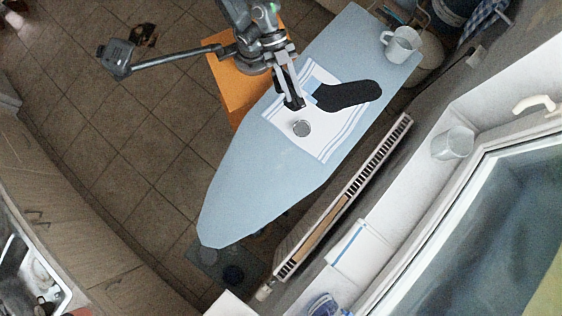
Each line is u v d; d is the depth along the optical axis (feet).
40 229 3.957
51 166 5.923
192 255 6.269
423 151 3.354
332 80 3.681
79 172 6.455
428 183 3.318
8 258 3.604
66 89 6.662
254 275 6.230
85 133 6.547
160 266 6.254
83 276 3.976
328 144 3.603
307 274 3.646
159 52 6.740
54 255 3.590
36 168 5.264
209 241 3.492
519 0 3.126
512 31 2.732
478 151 3.030
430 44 5.424
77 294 3.468
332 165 3.580
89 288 3.895
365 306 2.874
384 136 4.052
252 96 3.966
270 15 2.373
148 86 6.652
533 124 2.210
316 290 3.203
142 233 6.324
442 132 3.377
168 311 5.006
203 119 6.571
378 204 3.296
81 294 3.469
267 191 3.550
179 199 6.399
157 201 6.394
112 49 2.401
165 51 6.737
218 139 6.527
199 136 6.534
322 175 3.569
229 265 6.251
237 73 3.998
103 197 6.399
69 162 6.478
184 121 6.567
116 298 4.186
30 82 6.697
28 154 5.370
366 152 4.465
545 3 2.091
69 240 4.421
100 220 5.915
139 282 5.119
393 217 3.281
